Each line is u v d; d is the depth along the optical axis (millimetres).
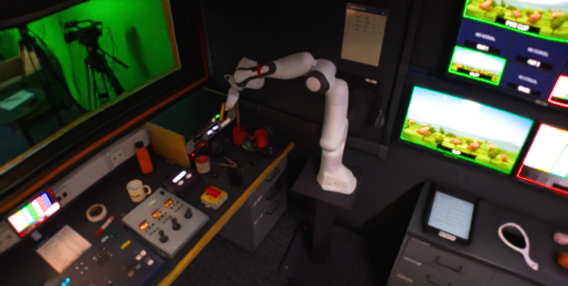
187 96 2405
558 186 1508
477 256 1564
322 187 1880
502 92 1521
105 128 1953
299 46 1981
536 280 1438
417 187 2071
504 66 1394
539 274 1459
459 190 1852
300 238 2522
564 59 1243
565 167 1447
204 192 1908
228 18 2145
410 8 1560
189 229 1667
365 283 2249
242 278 2277
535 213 1724
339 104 1581
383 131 1988
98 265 1463
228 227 2413
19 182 1554
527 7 1222
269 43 2081
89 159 1833
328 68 1550
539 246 1582
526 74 1354
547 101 1355
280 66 1607
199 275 2291
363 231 2518
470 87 1601
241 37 2171
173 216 1716
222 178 1998
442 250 1679
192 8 2213
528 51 1303
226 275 2294
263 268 2338
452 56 1499
